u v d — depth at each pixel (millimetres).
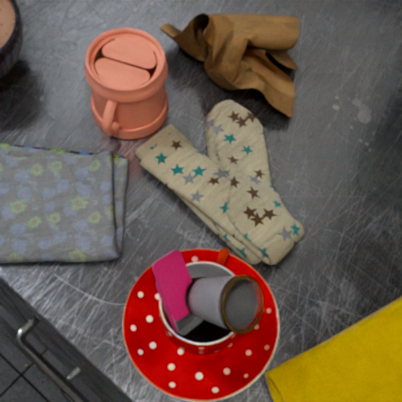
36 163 691
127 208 684
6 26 753
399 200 704
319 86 771
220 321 519
